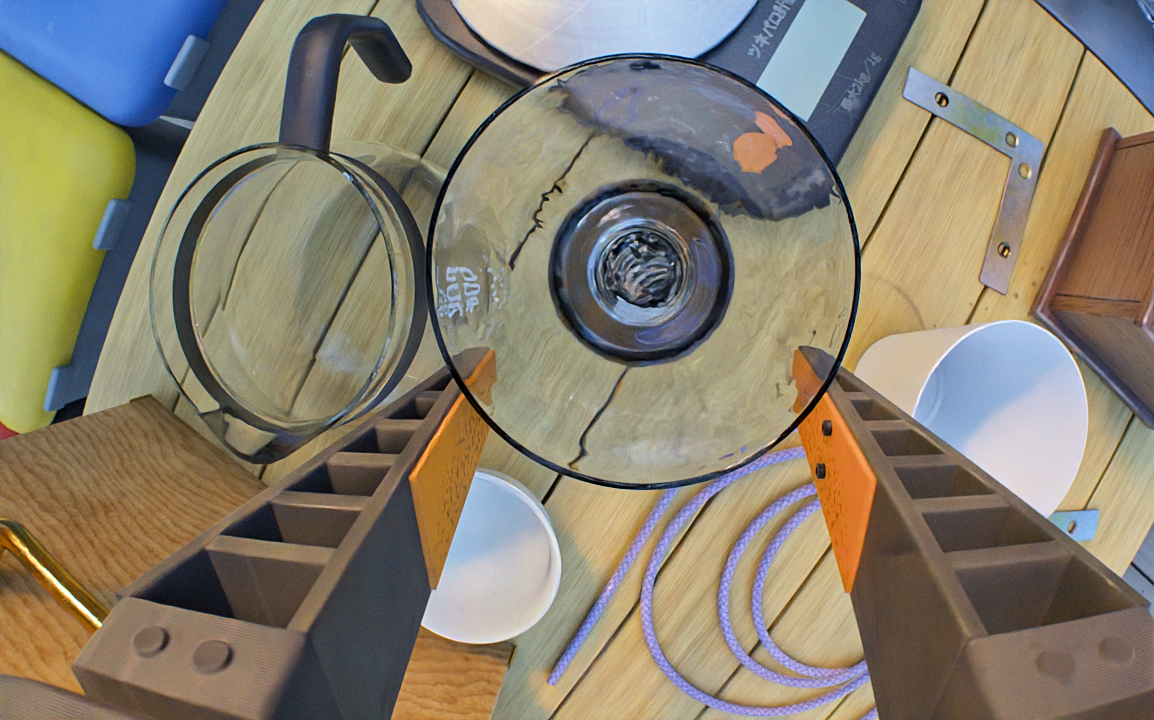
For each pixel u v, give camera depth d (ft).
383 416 0.373
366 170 0.628
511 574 0.952
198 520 0.840
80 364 2.042
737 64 0.825
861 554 0.308
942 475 0.296
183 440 0.985
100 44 1.579
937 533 0.263
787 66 0.817
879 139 0.883
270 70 0.949
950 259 0.895
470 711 0.820
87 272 1.790
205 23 1.671
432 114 0.938
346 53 0.938
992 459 0.748
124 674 0.180
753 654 0.999
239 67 0.952
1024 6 0.821
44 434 0.751
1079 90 0.829
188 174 0.983
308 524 0.291
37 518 0.622
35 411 1.827
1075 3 0.804
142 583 0.224
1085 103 0.831
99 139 1.664
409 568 0.311
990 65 0.846
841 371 0.411
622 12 0.802
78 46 1.588
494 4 0.814
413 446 0.337
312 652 0.209
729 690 1.009
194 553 0.248
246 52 0.948
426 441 0.344
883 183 0.891
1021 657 0.172
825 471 0.373
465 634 0.858
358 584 0.251
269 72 0.949
